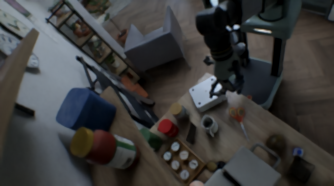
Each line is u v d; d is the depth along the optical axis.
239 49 0.661
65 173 0.369
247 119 0.750
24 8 1.088
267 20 0.752
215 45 0.363
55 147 0.411
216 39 0.357
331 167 0.495
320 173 0.504
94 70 1.172
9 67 0.173
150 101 2.203
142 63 2.146
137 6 4.538
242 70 1.626
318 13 1.795
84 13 2.355
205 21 0.330
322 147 1.162
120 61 2.404
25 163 0.291
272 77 1.440
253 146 0.431
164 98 2.250
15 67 0.185
